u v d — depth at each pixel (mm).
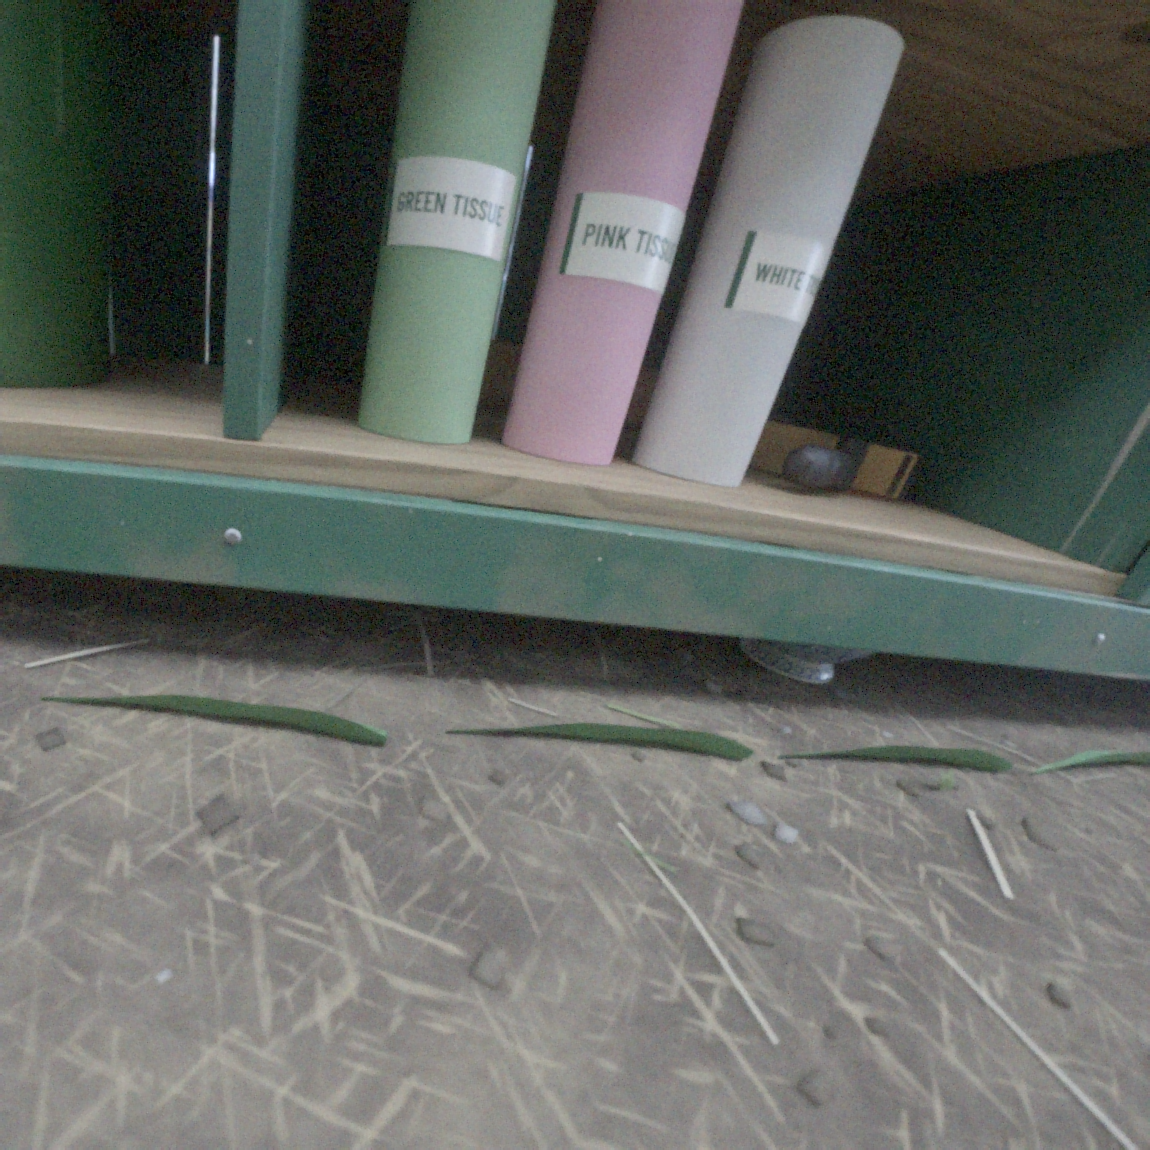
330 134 678
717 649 525
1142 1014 218
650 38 288
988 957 243
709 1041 202
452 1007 206
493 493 344
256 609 477
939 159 483
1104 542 392
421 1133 168
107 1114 162
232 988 203
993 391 481
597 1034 202
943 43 325
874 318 611
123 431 318
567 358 377
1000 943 251
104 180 412
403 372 377
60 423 314
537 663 456
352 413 491
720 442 402
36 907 219
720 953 237
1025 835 328
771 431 534
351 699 379
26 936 208
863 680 507
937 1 290
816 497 457
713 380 388
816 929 253
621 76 302
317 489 329
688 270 766
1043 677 579
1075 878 296
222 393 511
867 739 413
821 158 313
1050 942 253
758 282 352
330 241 739
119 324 778
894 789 359
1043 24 280
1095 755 427
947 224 523
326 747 333
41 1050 174
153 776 293
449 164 315
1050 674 590
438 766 330
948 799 355
